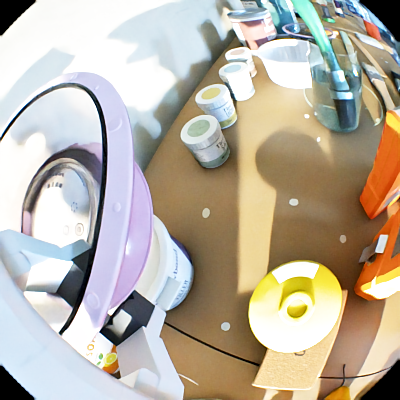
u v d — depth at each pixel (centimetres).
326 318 13.0
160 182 31.7
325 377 11.4
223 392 14.8
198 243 24.7
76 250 6.1
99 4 17.8
